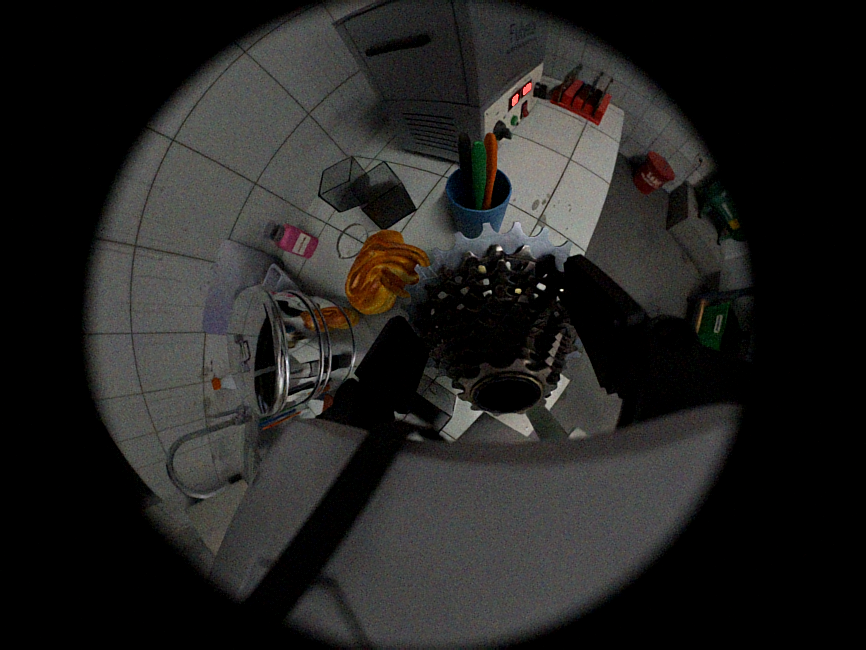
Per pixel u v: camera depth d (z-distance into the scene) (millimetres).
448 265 81
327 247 363
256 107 126
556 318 66
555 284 65
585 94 144
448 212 291
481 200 188
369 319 329
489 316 67
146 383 147
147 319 140
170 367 216
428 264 288
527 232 255
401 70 110
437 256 80
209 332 306
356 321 289
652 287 699
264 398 148
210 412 373
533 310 64
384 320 321
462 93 124
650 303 710
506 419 1002
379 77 128
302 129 231
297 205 363
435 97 145
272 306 151
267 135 187
